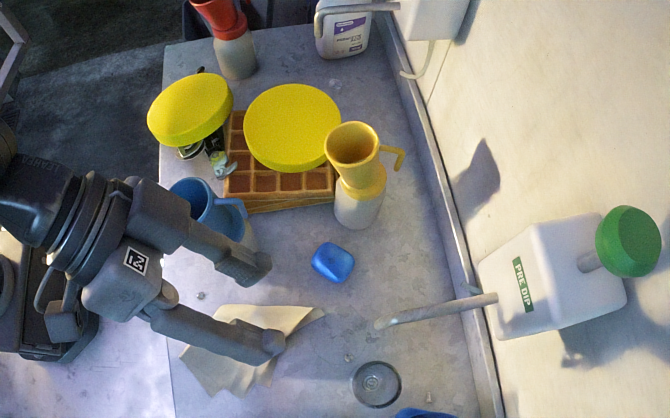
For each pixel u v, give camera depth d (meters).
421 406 0.555
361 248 0.641
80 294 0.719
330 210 0.663
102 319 0.747
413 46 0.673
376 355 0.582
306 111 0.642
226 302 0.607
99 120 1.781
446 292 0.617
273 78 0.758
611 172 0.274
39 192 0.196
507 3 0.368
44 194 0.197
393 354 0.583
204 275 0.622
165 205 0.234
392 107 0.738
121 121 1.777
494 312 0.356
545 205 0.375
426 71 0.637
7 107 1.824
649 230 0.209
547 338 0.391
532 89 0.363
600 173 0.287
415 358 0.581
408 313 0.340
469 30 0.464
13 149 0.198
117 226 0.214
